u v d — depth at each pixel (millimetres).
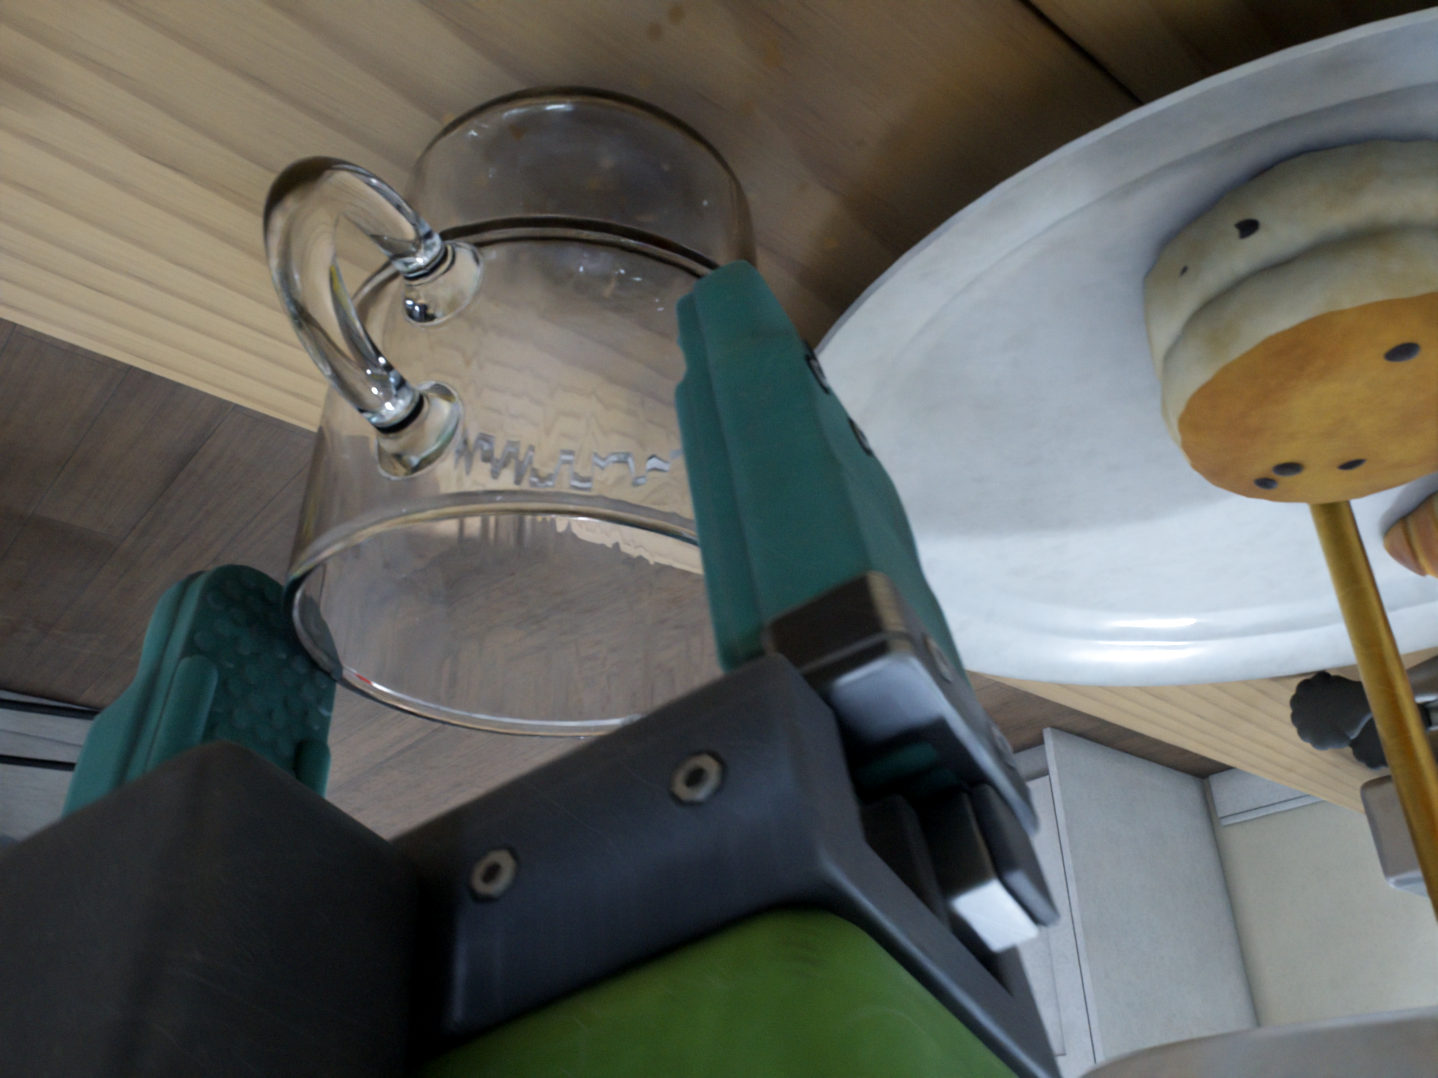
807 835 78
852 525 110
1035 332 265
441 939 89
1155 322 238
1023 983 111
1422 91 207
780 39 203
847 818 85
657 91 212
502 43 202
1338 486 244
